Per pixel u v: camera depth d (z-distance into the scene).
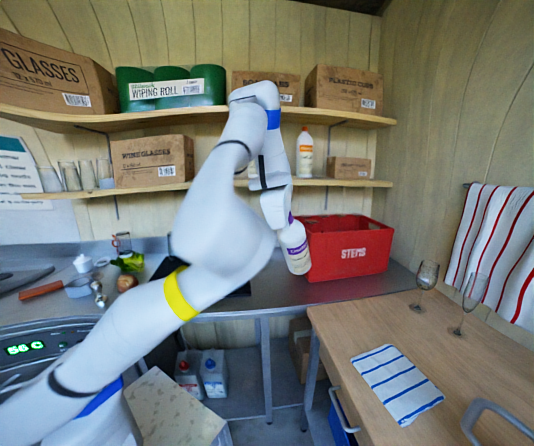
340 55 1.059
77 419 0.332
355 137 1.232
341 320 0.709
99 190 0.825
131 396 0.535
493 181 0.601
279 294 0.863
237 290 0.865
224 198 0.213
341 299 0.827
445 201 0.805
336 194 1.324
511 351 0.529
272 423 1.080
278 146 0.448
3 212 0.995
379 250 0.968
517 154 0.541
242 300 0.819
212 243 0.201
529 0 0.552
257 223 0.244
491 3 0.612
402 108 0.982
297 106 0.905
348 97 0.907
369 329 0.659
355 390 0.454
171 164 0.867
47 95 0.692
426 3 0.790
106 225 1.122
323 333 0.653
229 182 0.228
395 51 0.955
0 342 0.634
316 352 0.808
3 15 0.815
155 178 0.869
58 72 0.679
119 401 0.365
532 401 0.424
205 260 0.211
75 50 0.852
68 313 0.654
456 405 0.401
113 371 0.268
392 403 0.404
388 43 0.995
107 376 0.270
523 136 0.530
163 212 1.172
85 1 0.821
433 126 0.812
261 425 1.066
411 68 0.876
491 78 0.592
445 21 0.719
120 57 0.880
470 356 0.513
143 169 0.845
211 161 0.260
